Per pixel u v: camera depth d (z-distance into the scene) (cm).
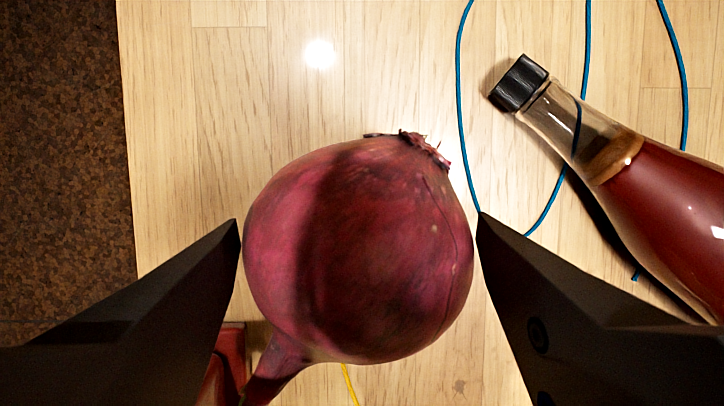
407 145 12.6
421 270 10.4
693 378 5.5
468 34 23.1
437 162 12.6
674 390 5.9
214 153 23.9
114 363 7.1
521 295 10.0
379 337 10.6
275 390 13.6
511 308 10.6
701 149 24.1
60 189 98.3
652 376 6.2
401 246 10.1
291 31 23.0
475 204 24.2
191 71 23.3
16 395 5.3
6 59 93.9
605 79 23.5
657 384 6.2
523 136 23.9
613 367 7.1
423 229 10.5
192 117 23.6
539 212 24.5
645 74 23.5
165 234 24.6
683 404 5.7
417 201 10.8
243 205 24.4
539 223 24.4
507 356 25.8
